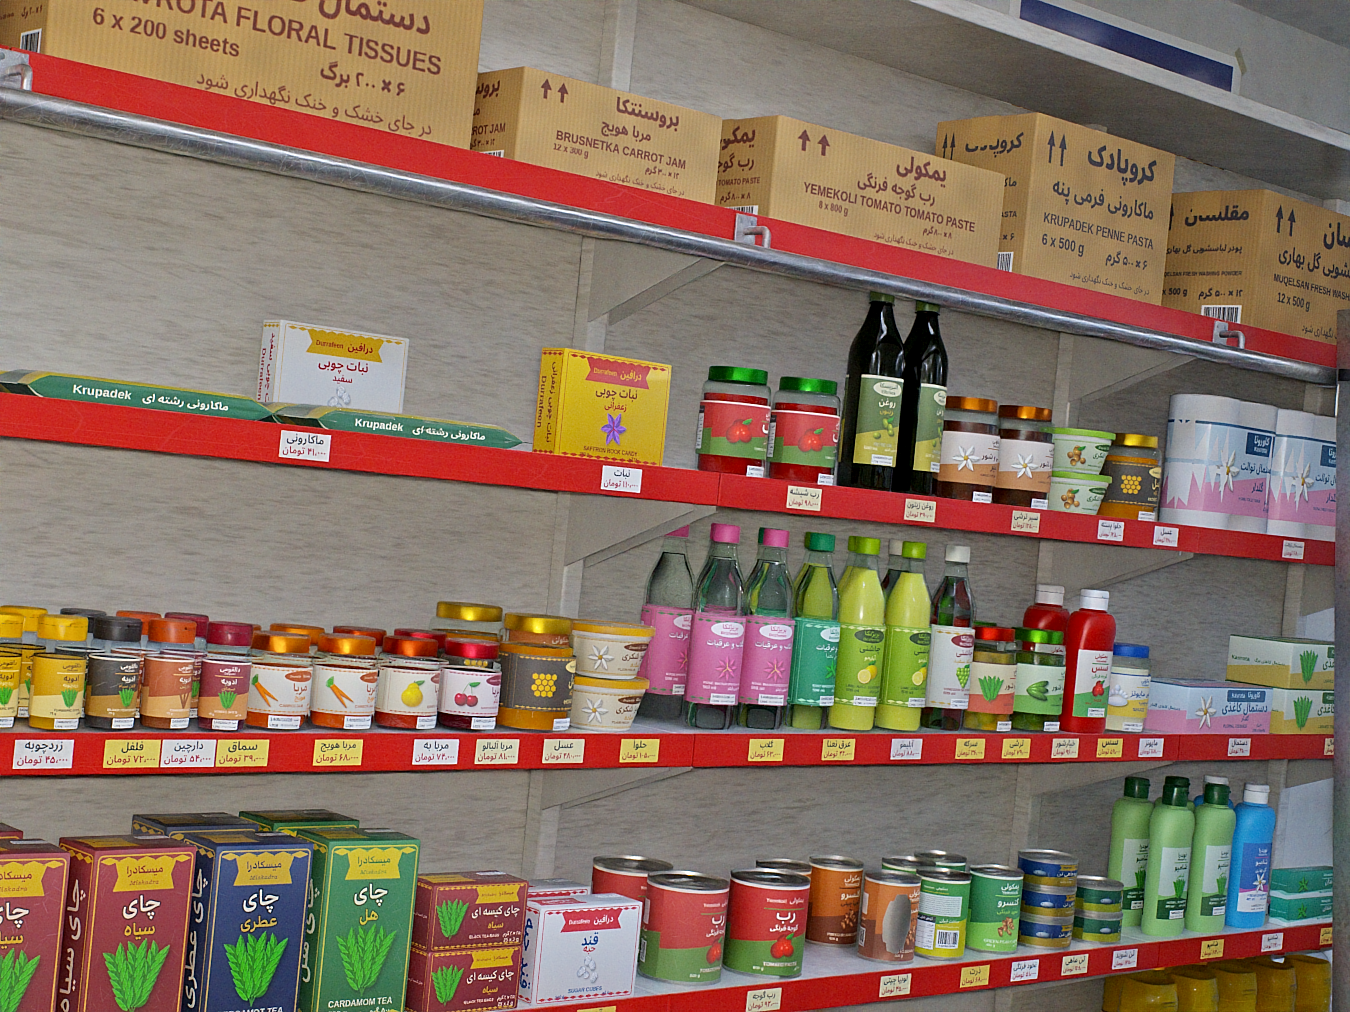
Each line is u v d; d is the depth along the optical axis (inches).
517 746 89.90
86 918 78.67
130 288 88.79
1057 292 111.60
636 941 96.13
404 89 86.79
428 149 85.03
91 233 87.49
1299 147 129.38
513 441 89.74
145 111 76.87
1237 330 122.54
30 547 86.62
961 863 117.32
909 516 105.12
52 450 86.97
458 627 101.00
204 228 90.87
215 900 82.00
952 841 125.65
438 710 90.19
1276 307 126.39
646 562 108.52
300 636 84.36
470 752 88.32
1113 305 114.80
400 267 97.55
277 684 83.45
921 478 107.47
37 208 85.89
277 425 81.29
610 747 93.33
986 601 126.29
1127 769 122.95
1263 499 127.10
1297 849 151.59
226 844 82.48
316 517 95.45
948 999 127.42
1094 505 116.93
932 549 122.84
